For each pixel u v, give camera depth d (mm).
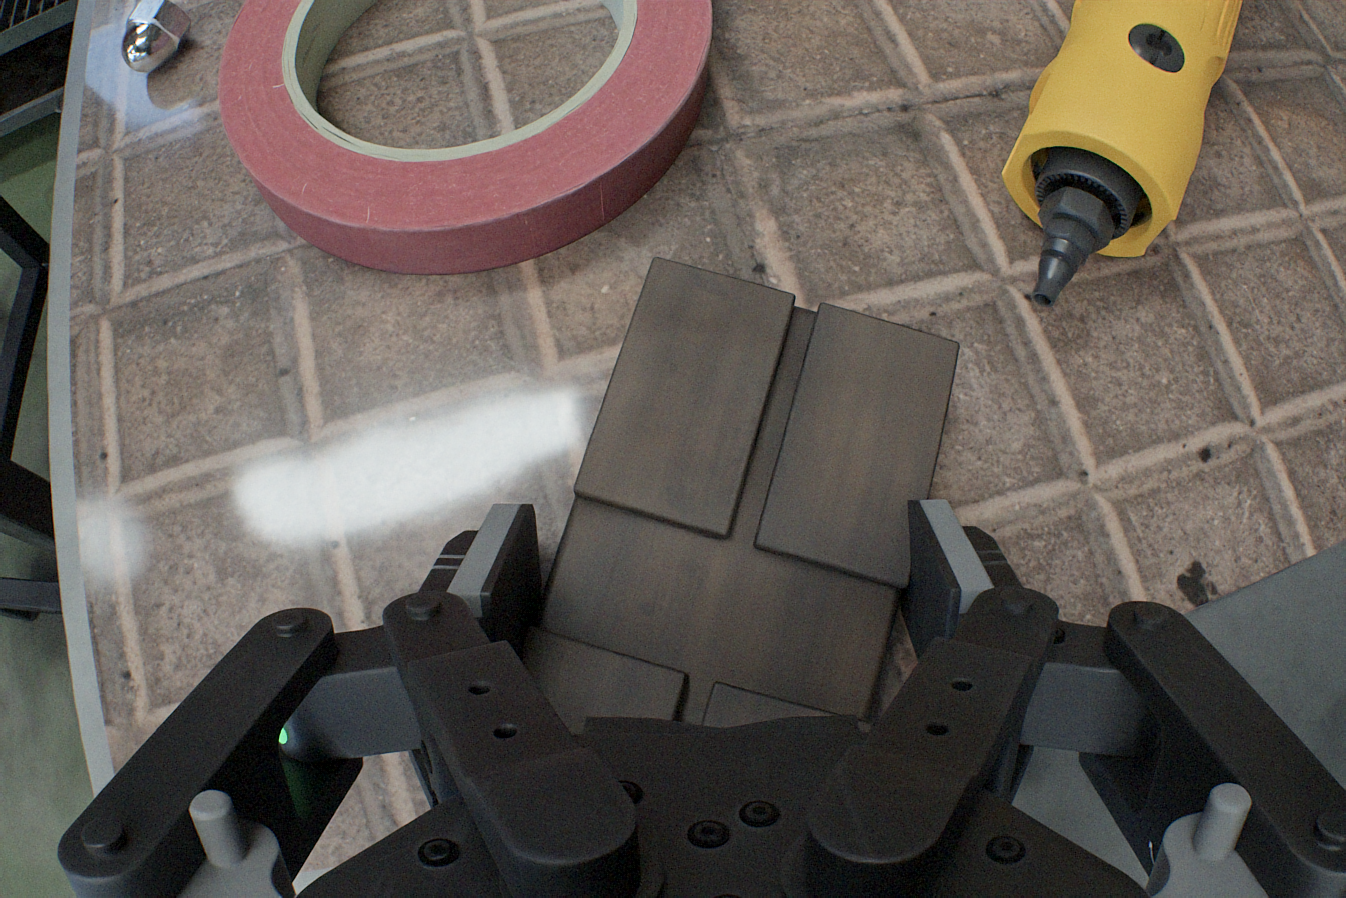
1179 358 202
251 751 102
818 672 164
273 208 200
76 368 193
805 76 221
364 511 186
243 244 203
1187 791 99
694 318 179
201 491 186
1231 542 189
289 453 189
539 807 81
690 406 174
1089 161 179
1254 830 84
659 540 170
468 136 213
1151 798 108
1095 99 174
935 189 212
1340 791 83
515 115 215
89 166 210
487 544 153
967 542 151
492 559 148
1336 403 201
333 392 193
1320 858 74
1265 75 232
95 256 202
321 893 80
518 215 186
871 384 176
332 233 190
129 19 205
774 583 168
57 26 947
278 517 185
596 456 170
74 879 75
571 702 157
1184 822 93
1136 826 111
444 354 196
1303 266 212
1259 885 82
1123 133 170
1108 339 203
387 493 187
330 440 190
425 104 216
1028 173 198
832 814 80
